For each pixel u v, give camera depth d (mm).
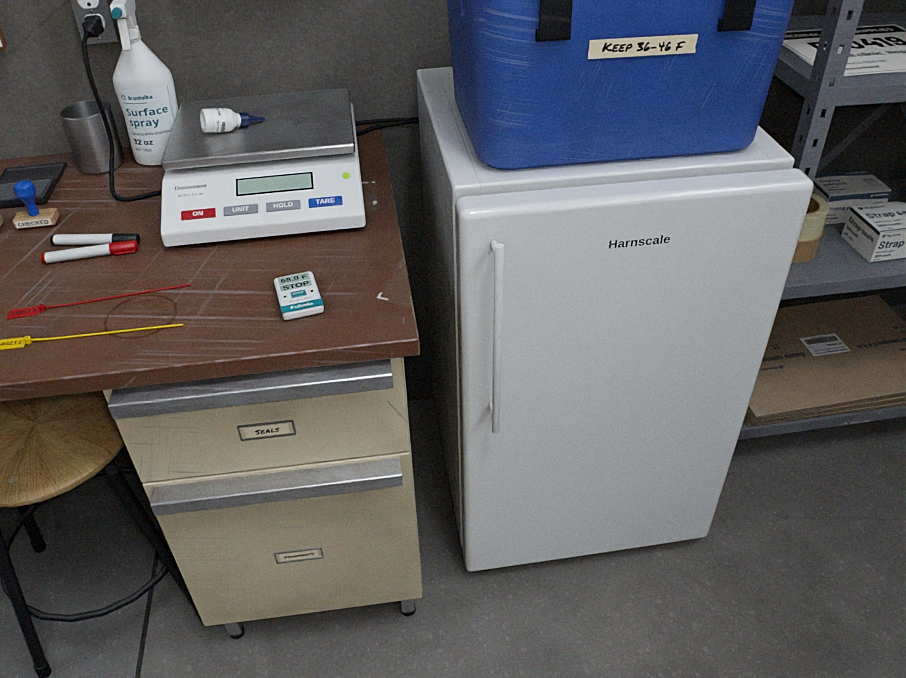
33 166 1358
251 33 1336
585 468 1351
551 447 1302
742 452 1781
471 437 1258
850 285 1428
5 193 1264
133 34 1225
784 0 956
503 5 912
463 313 1100
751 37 979
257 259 1112
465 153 1116
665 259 1087
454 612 1481
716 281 1126
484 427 1248
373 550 1254
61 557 1591
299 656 1416
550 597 1502
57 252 1112
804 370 1729
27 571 1564
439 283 1387
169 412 961
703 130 1063
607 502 1422
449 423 1502
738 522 1628
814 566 1537
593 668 1386
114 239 1142
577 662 1396
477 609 1485
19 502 1138
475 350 1142
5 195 1258
